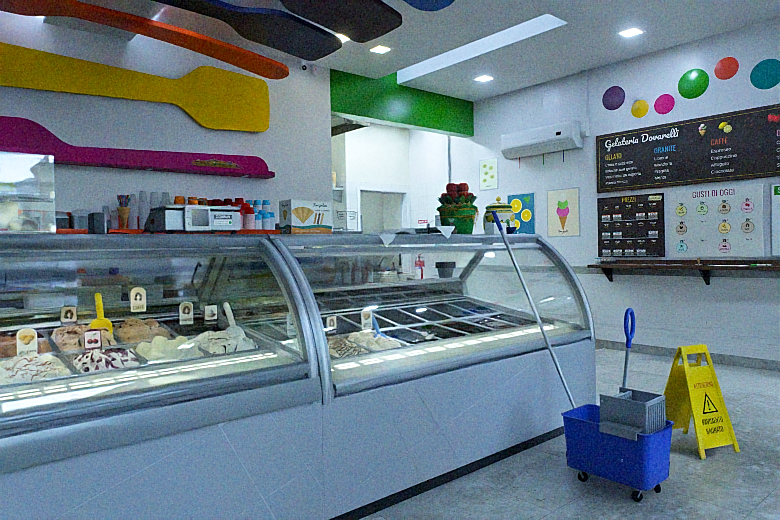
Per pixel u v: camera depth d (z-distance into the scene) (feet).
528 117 23.500
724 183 17.893
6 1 13.071
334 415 7.668
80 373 6.691
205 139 17.529
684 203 18.761
